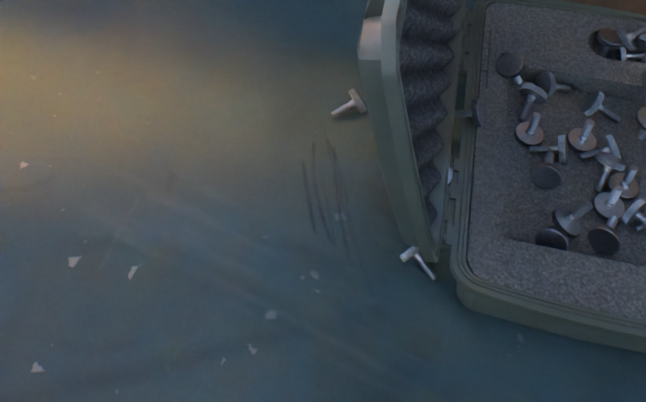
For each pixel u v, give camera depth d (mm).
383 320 872
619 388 825
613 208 915
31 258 914
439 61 903
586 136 974
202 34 1187
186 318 867
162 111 1077
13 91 1095
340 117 1078
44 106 1077
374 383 822
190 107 1083
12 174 996
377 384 821
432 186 829
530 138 984
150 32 1187
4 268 904
